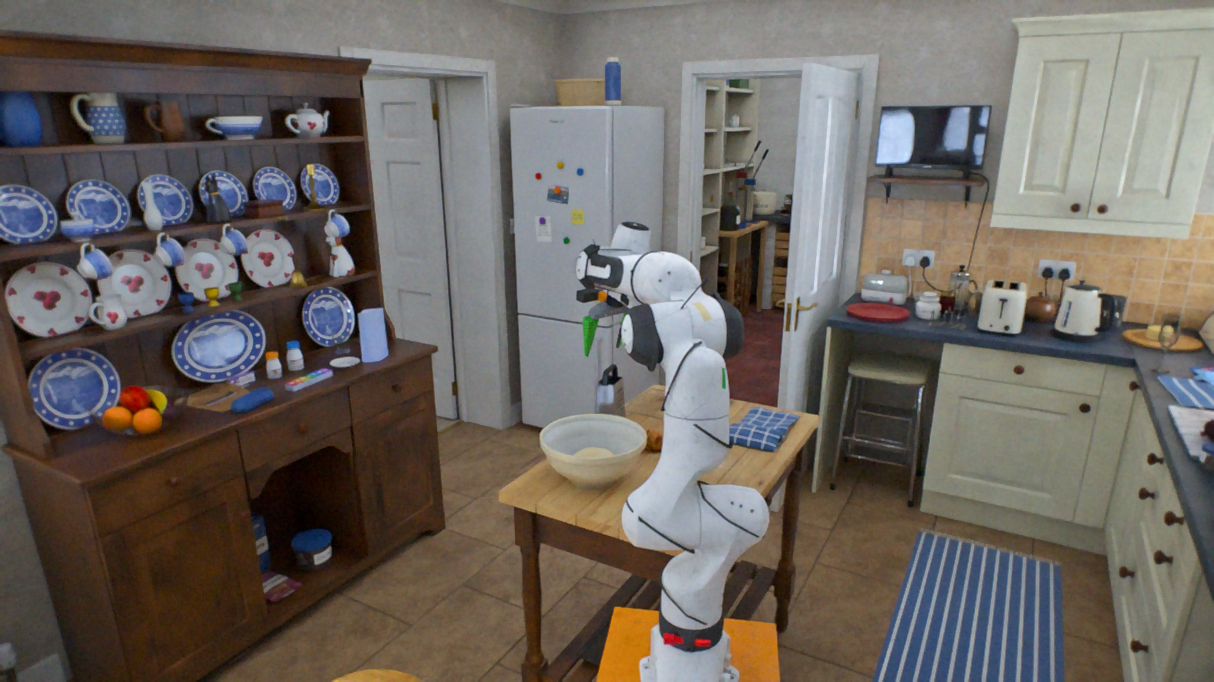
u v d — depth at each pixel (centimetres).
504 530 334.1
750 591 252.5
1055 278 338.3
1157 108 279.3
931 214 357.6
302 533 291.5
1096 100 288.1
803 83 289.2
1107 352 287.4
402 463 304.5
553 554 315.6
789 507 250.9
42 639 236.0
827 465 383.1
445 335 437.4
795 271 311.0
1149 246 317.3
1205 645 176.4
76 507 204.4
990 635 264.2
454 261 422.4
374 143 424.9
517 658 255.0
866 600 284.8
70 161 219.9
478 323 427.5
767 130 716.9
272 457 248.4
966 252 354.3
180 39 245.5
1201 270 310.4
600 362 399.5
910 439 392.8
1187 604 176.2
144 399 220.7
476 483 376.9
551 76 430.6
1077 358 290.0
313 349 304.5
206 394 255.0
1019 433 311.0
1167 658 181.6
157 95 238.6
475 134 392.4
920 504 354.9
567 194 381.3
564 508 188.3
